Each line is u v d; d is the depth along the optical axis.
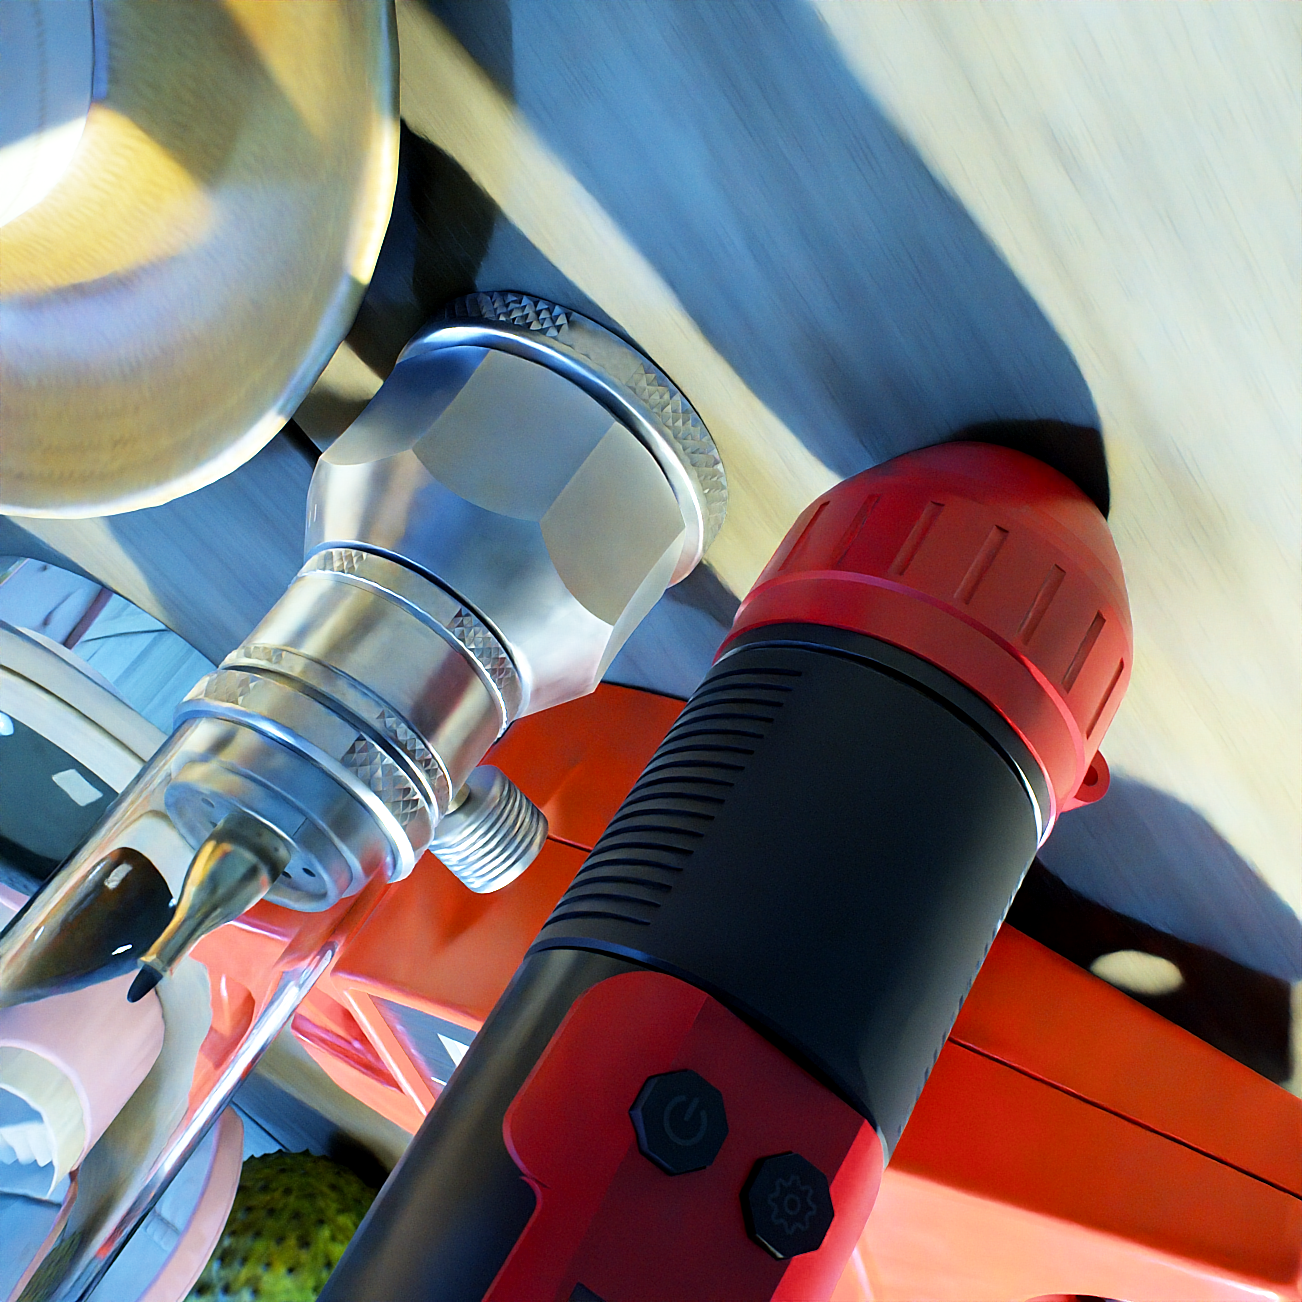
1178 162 0.167
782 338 0.210
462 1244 0.146
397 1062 0.288
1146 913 0.263
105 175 0.250
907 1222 0.253
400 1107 0.342
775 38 0.179
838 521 0.190
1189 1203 0.237
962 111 0.174
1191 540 0.202
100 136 0.243
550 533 0.213
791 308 0.205
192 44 0.221
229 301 0.252
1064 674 0.182
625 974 0.157
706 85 0.187
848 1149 0.157
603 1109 0.150
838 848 0.165
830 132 0.184
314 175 0.218
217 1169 0.530
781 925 0.160
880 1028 0.162
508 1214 0.147
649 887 0.165
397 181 0.223
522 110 0.203
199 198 0.243
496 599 0.212
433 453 0.213
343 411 0.269
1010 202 0.179
